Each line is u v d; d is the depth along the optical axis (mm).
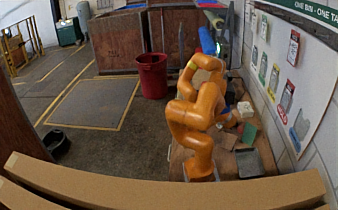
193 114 568
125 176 1899
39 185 453
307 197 357
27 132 1286
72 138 2421
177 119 600
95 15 7018
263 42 1075
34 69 5286
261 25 984
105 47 3660
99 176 507
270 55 984
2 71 976
